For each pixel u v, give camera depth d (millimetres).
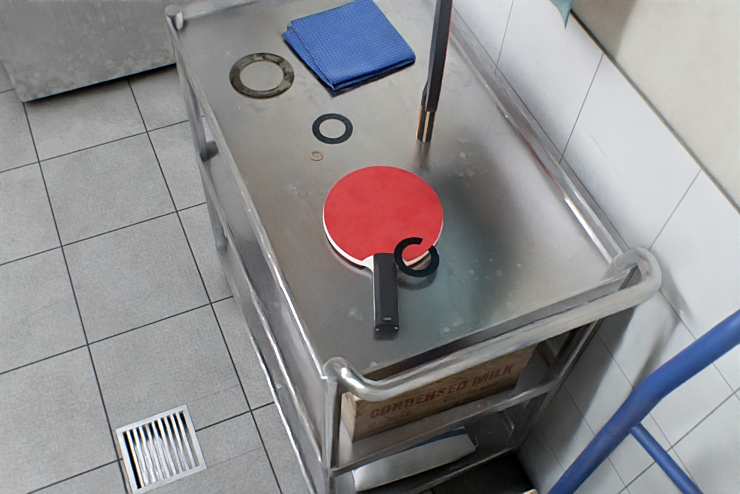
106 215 2027
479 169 1102
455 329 963
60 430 1711
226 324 1864
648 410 763
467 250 1027
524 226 1051
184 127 2199
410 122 1147
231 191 1480
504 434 1577
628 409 779
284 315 1339
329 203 1039
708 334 689
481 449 1559
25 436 1701
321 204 1061
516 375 1230
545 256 1025
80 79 2186
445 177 1093
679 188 913
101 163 2120
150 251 1970
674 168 910
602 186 1061
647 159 951
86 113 2217
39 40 2034
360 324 963
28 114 2209
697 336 970
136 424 1722
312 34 1226
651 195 966
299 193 1070
